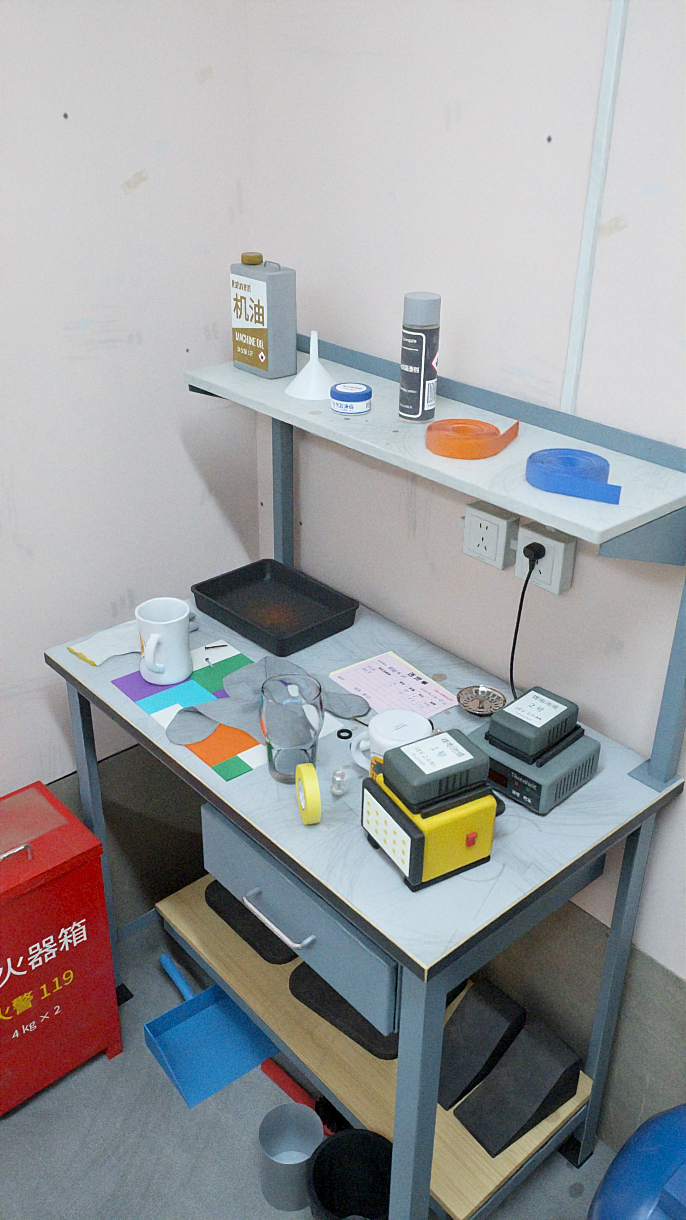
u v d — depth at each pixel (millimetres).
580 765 1444
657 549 1282
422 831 1242
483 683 1720
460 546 1733
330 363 1788
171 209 1774
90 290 1728
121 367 1819
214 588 1950
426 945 1213
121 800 2196
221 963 2040
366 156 1628
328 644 1824
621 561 1492
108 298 1755
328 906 1360
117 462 1883
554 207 1399
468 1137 1727
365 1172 1736
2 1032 1831
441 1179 1664
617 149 1306
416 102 1522
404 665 1760
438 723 1615
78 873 1813
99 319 1757
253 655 1786
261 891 1469
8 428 1718
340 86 1626
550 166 1385
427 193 1558
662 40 1224
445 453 1376
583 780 1470
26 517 1800
